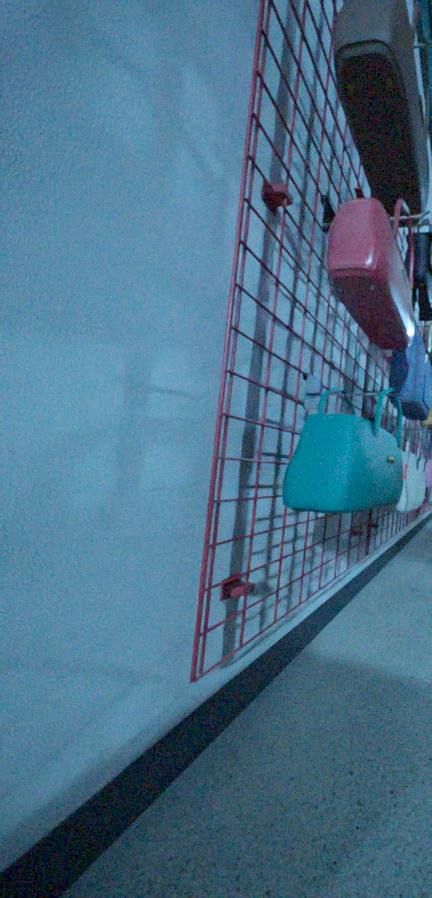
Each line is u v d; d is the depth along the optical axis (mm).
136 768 326
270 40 428
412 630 770
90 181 251
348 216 423
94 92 248
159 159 300
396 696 536
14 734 234
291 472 384
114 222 269
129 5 266
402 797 368
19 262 216
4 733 229
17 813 240
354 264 410
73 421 253
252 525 434
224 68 361
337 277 425
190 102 325
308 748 427
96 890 275
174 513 347
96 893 273
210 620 411
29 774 245
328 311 593
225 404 405
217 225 370
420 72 1203
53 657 253
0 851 232
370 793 371
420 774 397
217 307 380
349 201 429
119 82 264
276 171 462
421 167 561
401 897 280
